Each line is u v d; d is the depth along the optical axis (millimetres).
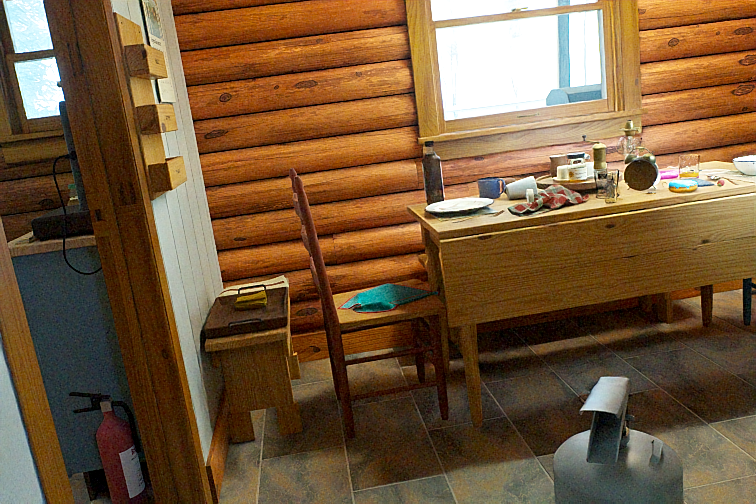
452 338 3257
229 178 3053
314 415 2680
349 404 2430
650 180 2440
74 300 2110
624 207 2271
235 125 3006
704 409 2337
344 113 3051
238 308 2623
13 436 907
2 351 913
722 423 2232
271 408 2793
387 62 3047
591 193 2540
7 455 883
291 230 3128
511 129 3111
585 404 930
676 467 1011
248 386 2491
